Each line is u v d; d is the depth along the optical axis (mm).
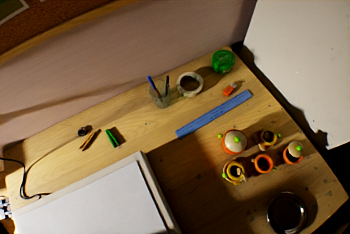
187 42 662
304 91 565
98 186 497
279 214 481
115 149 609
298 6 447
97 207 471
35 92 511
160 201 472
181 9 530
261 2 558
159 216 453
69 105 632
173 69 744
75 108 661
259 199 508
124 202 474
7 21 316
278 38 567
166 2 487
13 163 605
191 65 747
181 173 559
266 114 627
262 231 467
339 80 432
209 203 515
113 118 662
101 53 523
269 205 486
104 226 448
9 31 334
